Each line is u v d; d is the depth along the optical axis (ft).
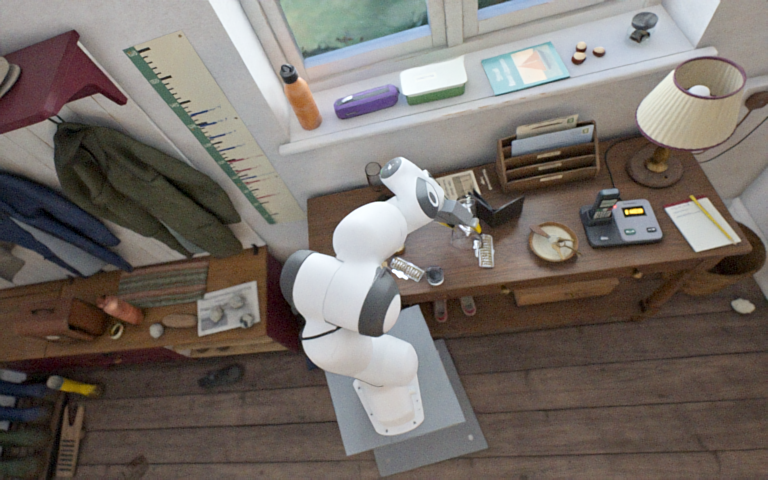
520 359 6.148
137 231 5.826
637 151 4.468
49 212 5.417
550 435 5.612
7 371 8.519
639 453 5.244
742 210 5.749
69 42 3.377
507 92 4.089
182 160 4.870
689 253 3.871
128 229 6.223
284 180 5.315
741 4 3.353
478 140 4.720
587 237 4.194
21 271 7.481
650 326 5.834
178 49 3.645
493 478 5.585
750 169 5.263
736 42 3.659
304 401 6.835
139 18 3.390
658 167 4.203
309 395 6.856
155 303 6.818
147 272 7.177
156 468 7.062
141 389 7.856
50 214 5.548
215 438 6.995
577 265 4.127
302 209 5.905
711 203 4.009
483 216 4.565
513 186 4.586
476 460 5.738
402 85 4.314
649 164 4.251
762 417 5.045
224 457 6.803
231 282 6.597
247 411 7.045
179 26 3.460
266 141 4.687
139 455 7.261
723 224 3.875
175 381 7.718
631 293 5.636
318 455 6.387
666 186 4.182
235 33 3.694
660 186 4.188
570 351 5.996
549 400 5.800
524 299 5.766
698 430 5.173
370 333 2.379
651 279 6.099
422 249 4.716
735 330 5.519
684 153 4.305
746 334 5.464
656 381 5.528
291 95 4.251
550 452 5.527
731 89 3.462
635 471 5.177
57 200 5.110
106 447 7.521
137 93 4.064
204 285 6.697
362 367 2.889
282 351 7.355
